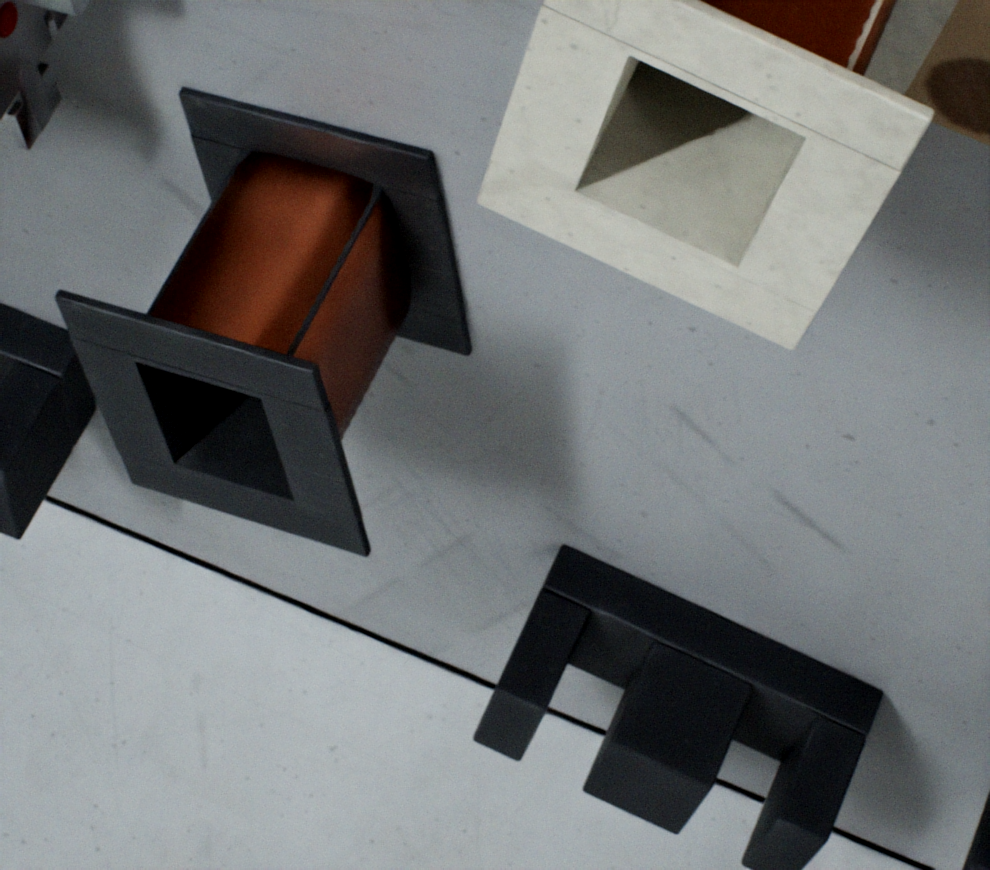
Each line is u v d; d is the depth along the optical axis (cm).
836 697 47.4
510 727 47.5
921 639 45.6
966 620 44.4
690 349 40.9
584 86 29.2
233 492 41.5
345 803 53.0
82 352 39.6
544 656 46.8
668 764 46.3
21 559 54.9
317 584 53.8
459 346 43.3
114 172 43.5
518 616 51.2
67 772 52.7
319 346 39.3
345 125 39.6
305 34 38.1
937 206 35.5
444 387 45.0
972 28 32.2
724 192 31.4
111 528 55.5
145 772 52.9
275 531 52.5
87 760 52.9
